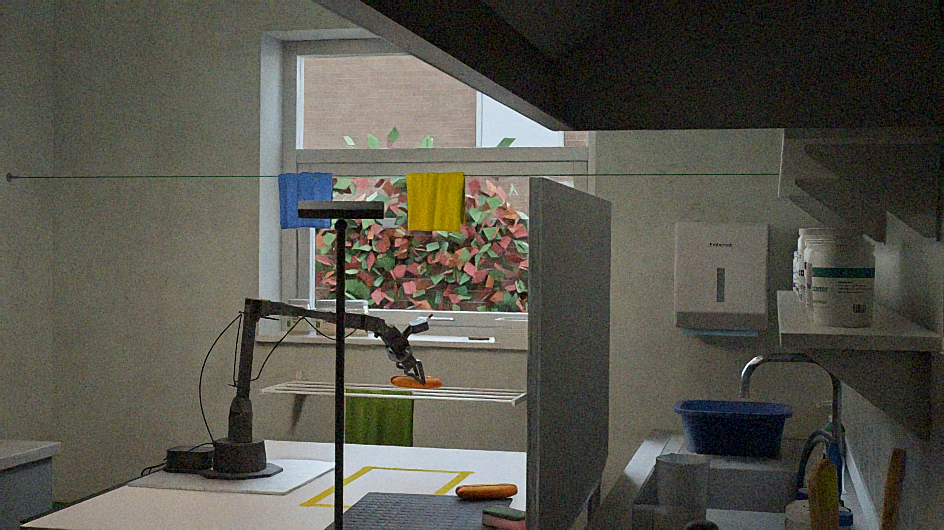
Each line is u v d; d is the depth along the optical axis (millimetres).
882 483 2346
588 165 4218
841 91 1467
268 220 4375
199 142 4352
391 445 3873
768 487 3242
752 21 1491
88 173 4460
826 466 1326
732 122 1499
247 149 4308
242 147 4312
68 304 4487
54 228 4497
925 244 1806
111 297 4444
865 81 1460
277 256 4459
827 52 1471
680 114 1514
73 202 4476
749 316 3777
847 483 3073
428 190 3852
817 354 1698
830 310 1755
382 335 3287
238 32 4310
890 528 1408
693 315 3819
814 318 1788
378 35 861
